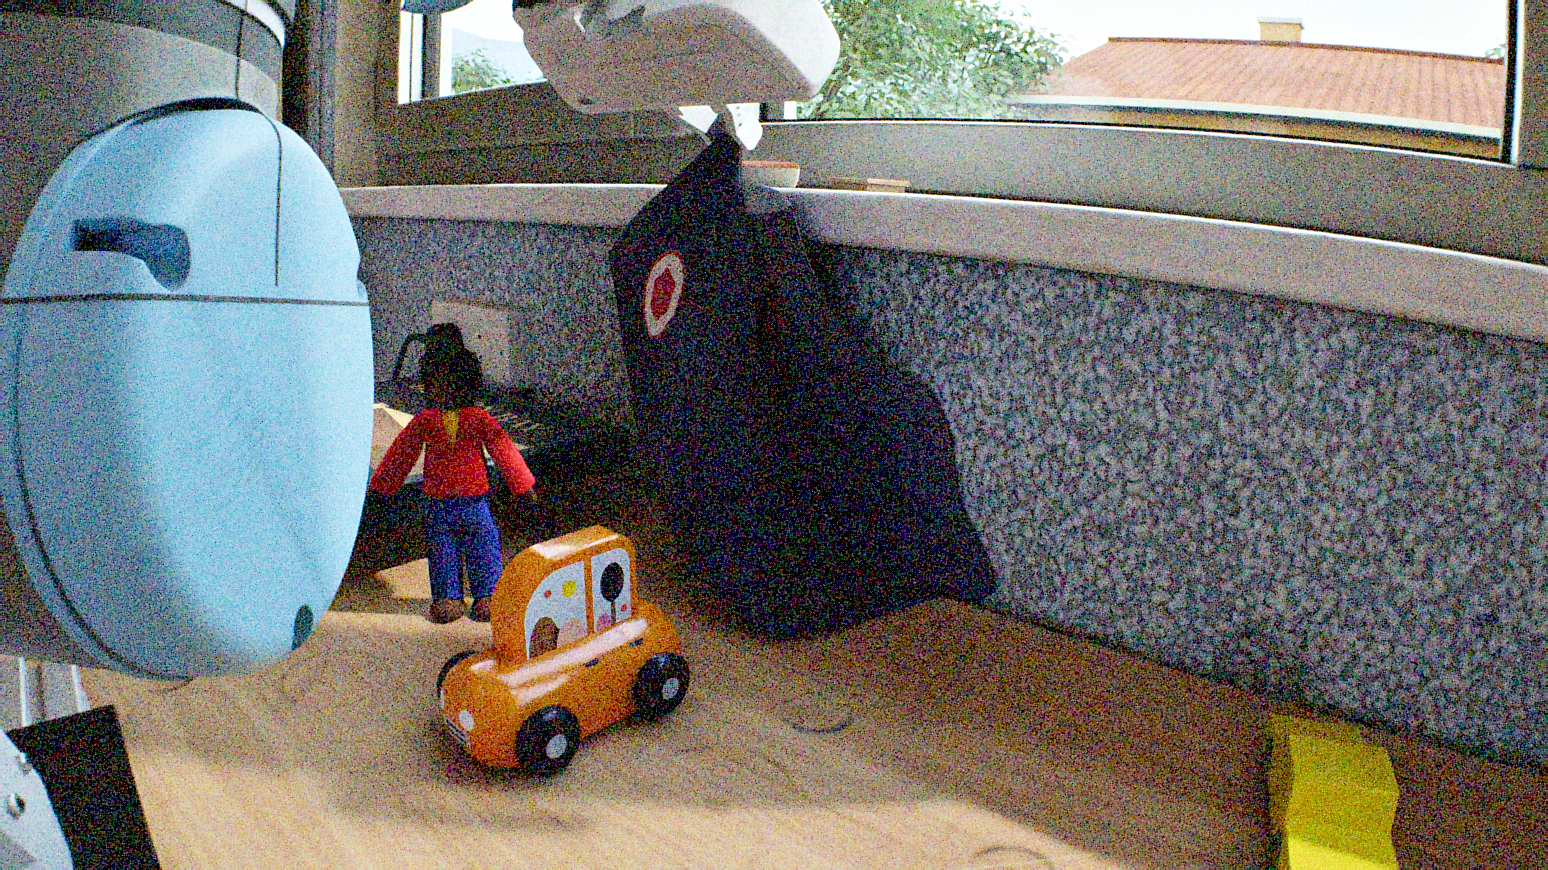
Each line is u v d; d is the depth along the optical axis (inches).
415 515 19.88
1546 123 13.54
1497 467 13.19
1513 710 13.33
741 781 13.62
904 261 20.51
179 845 10.52
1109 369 17.90
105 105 3.76
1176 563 17.66
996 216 16.46
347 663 16.09
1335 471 15.18
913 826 12.63
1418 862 10.84
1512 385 12.80
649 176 29.56
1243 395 16.19
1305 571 15.89
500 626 13.72
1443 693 14.26
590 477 27.79
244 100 4.74
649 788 13.31
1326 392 15.12
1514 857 10.51
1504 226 14.54
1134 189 19.65
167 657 4.00
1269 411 15.86
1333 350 14.88
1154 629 18.12
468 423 17.41
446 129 35.66
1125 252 15.01
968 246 16.96
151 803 11.24
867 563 21.11
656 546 22.76
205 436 4.02
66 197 3.47
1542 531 12.71
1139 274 14.97
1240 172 17.99
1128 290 17.34
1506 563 13.26
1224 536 16.85
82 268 3.34
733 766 14.00
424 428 17.27
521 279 30.09
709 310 20.16
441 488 17.51
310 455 5.36
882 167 23.87
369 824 11.75
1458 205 15.09
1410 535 14.38
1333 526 15.36
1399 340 14.05
